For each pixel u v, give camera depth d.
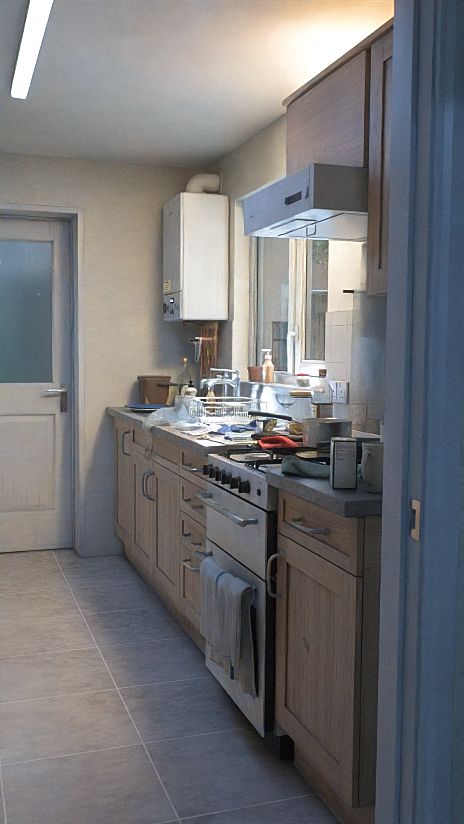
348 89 2.457
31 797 2.260
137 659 3.272
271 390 3.974
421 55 1.257
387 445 1.378
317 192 2.337
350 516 1.875
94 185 4.725
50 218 4.852
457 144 1.238
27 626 3.650
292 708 2.309
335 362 3.279
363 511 1.884
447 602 1.296
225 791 2.300
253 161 4.157
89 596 4.099
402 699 1.345
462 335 1.267
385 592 1.393
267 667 2.420
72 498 5.051
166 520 3.676
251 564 2.484
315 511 2.118
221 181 4.623
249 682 2.474
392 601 1.347
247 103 3.609
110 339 4.824
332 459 2.024
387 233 2.267
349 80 2.450
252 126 3.979
